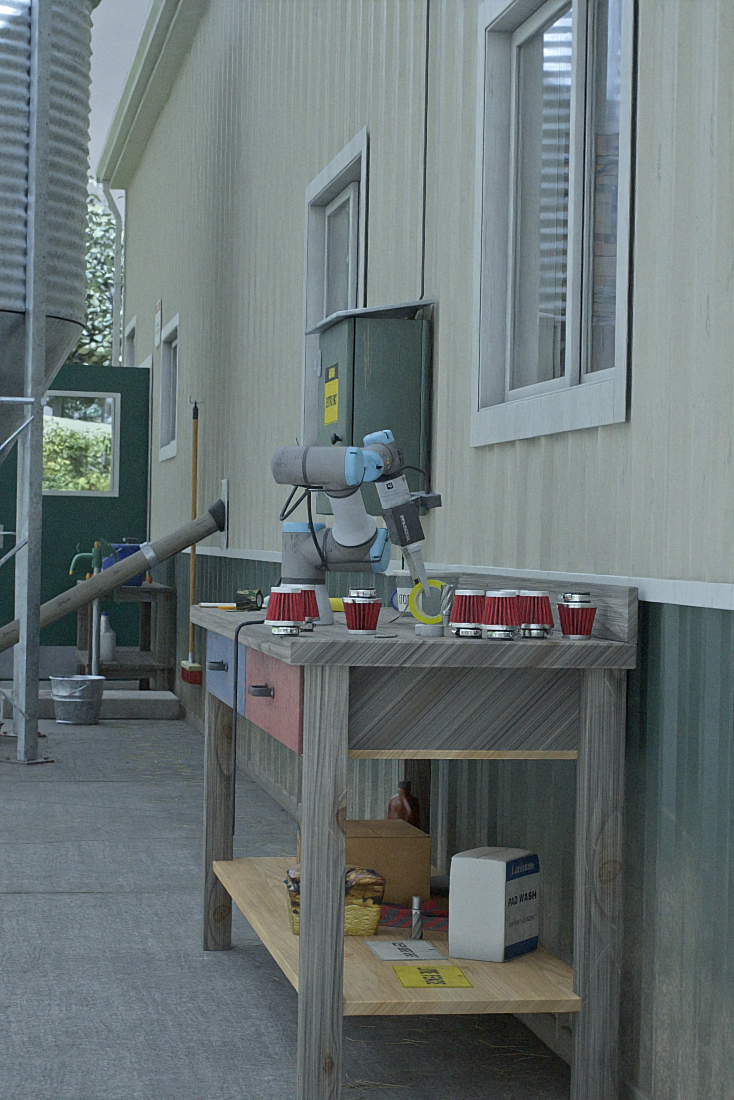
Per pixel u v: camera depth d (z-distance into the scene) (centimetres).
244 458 1052.5
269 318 962.7
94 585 1104.6
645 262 421.4
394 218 682.4
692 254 395.3
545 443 489.8
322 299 849.2
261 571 984.9
